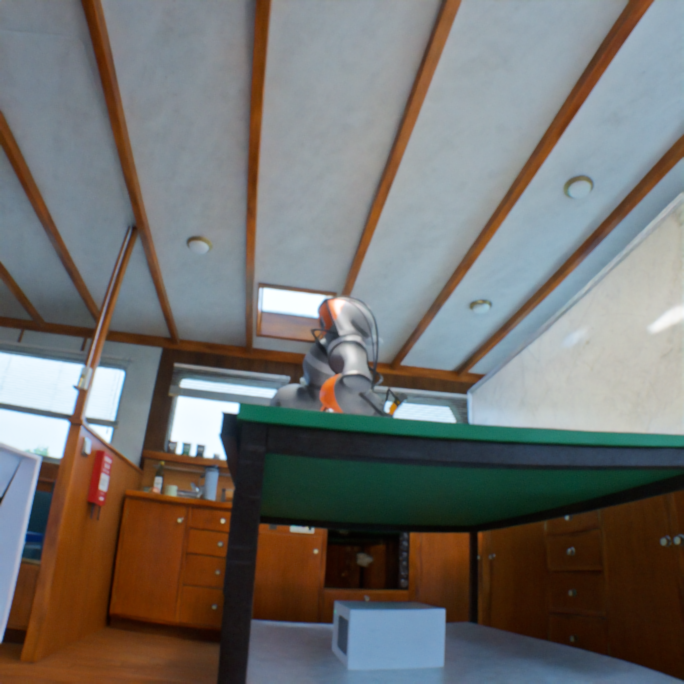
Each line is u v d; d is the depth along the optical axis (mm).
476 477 1120
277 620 2577
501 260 2664
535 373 2191
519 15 1363
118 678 1526
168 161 2095
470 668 1245
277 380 3812
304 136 1951
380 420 777
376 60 1591
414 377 4080
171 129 1919
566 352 1944
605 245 2440
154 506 2757
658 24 1322
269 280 3004
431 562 2826
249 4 1400
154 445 3458
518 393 2336
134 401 3578
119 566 2557
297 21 1459
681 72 1457
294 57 1596
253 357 3895
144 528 2686
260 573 2691
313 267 2852
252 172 2081
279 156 2062
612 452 826
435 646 1312
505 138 1870
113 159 2051
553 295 2954
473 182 2130
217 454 3406
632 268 1545
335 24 1465
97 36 1435
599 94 1596
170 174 2174
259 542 2775
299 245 2662
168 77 1672
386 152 2009
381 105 1780
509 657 1366
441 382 4101
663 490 1209
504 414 2458
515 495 1416
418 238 2544
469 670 1221
